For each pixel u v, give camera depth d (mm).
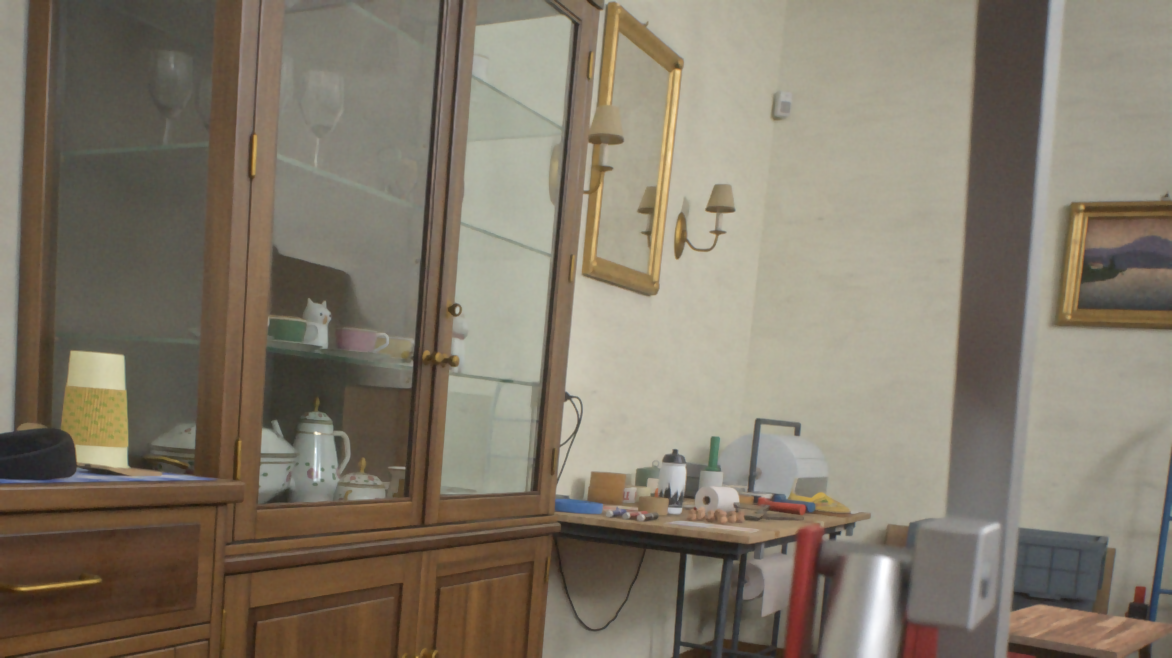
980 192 328
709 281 4499
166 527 1374
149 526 1350
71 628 1272
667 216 4037
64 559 1248
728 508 3417
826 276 4869
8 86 1712
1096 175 4346
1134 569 4348
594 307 3606
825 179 4853
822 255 4873
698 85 4136
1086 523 4423
